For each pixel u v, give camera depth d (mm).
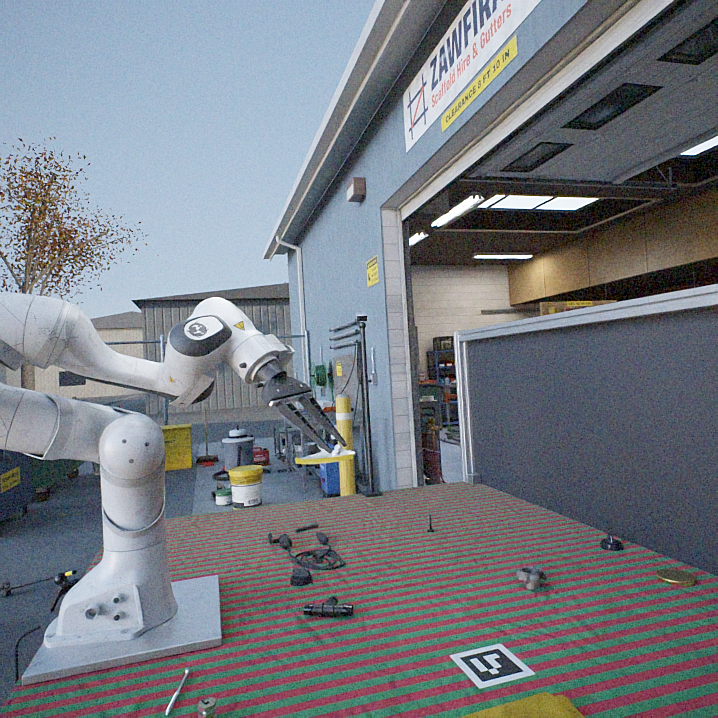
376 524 1586
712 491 1104
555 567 1190
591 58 2538
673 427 1186
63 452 968
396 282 4958
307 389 1031
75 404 983
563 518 1546
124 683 834
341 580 1182
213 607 1047
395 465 4883
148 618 974
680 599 1009
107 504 985
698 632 890
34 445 936
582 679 777
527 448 1730
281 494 5528
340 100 4483
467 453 2067
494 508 1688
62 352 885
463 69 3296
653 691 743
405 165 4284
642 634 891
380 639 918
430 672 813
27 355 873
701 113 4207
